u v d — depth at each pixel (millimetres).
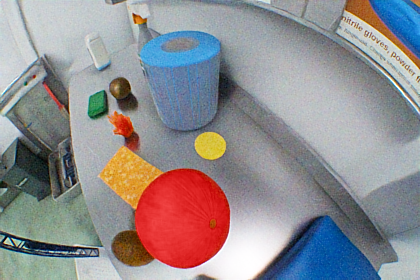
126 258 191
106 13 793
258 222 297
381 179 190
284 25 230
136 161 349
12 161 590
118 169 336
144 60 271
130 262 192
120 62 626
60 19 575
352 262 176
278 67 299
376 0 56
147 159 372
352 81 184
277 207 313
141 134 411
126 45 1094
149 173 335
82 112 459
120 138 403
